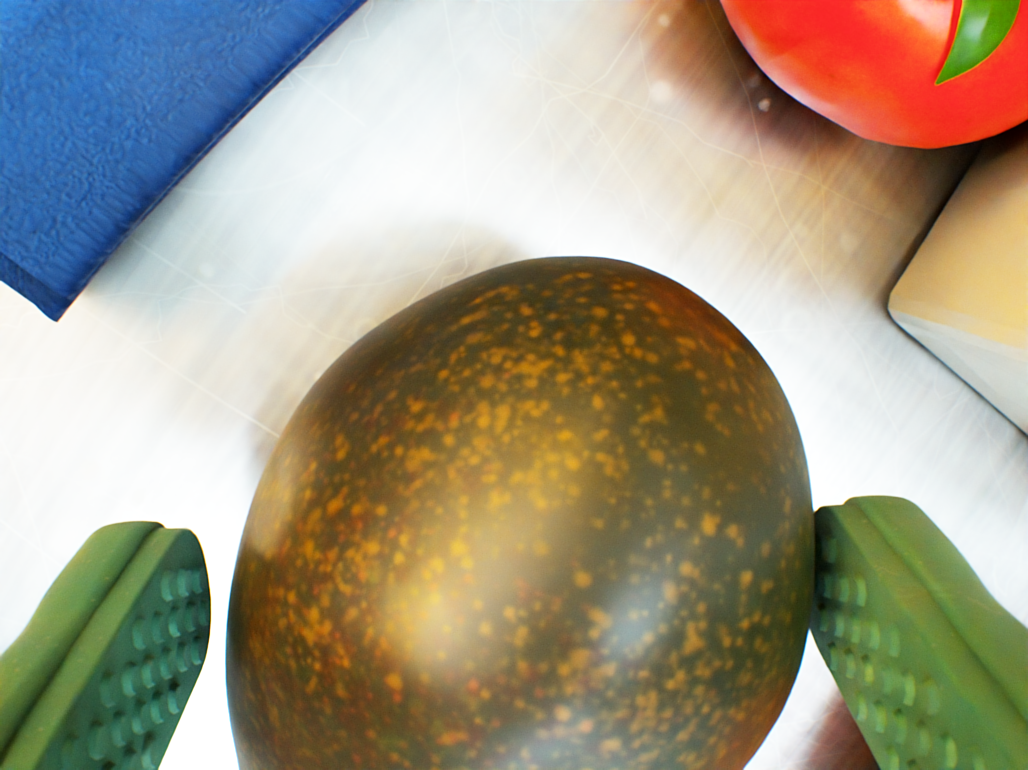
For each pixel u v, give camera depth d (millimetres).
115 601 81
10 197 107
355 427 86
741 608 78
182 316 133
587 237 140
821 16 107
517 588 74
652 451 77
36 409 132
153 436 135
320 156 133
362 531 80
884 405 153
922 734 71
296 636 82
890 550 86
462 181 136
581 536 75
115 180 110
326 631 80
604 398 79
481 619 75
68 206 109
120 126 109
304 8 110
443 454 79
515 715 74
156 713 82
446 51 133
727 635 77
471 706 74
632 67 137
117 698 73
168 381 134
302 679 82
